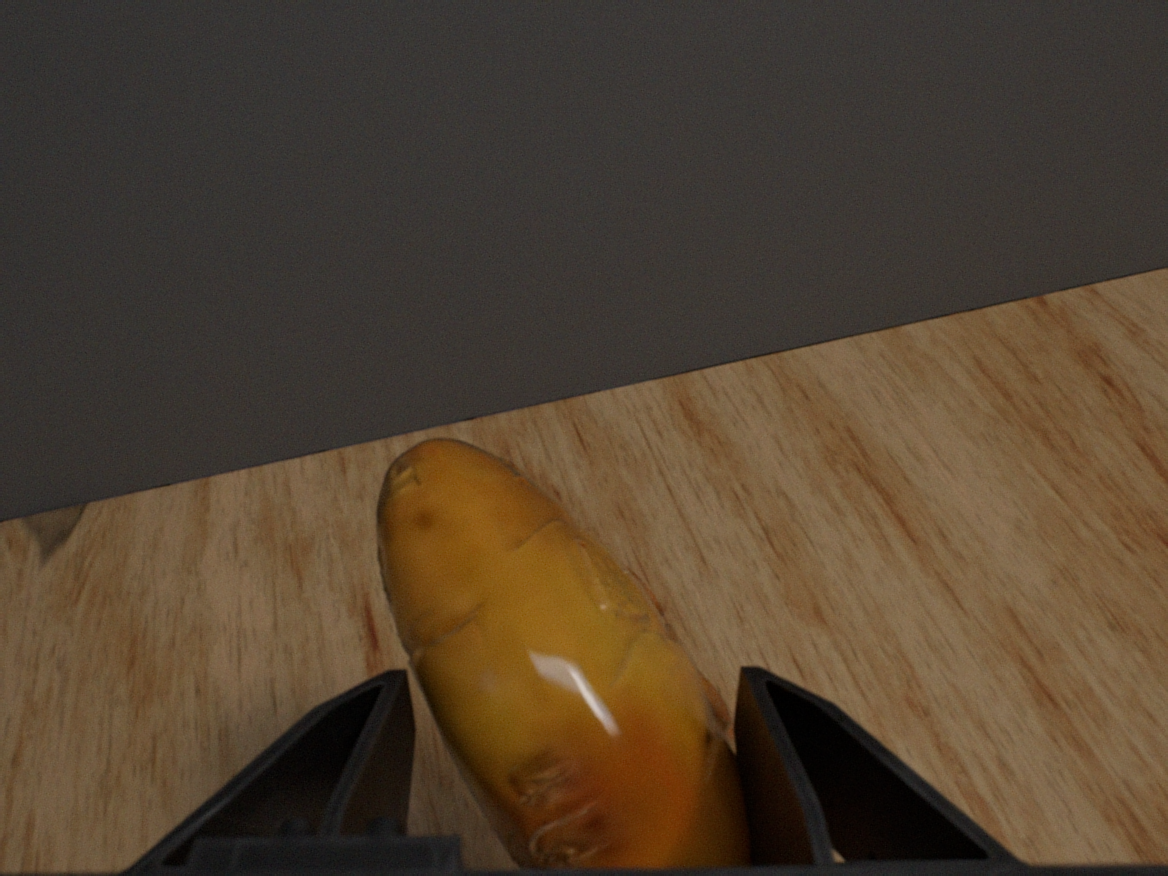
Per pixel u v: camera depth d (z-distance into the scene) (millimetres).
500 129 292
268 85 262
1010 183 371
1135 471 356
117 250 285
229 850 79
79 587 329
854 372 395
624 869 74
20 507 347
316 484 359
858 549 334
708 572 328
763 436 372
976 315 419
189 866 78
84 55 243
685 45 289
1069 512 343
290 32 253
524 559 134
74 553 339
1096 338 407
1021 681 298
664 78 295
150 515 350
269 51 255
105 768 284
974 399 383
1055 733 286
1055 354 401
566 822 123
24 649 313
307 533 343
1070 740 285
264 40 253
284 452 365
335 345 334
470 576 133
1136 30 334
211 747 288
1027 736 286
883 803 123
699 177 326
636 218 331
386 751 127
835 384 391
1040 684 297
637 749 125
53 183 265
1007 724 288
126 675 306
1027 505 346
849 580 325
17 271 281
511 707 126
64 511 353
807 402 384
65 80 246
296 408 350
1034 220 390
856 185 349
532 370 371
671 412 382
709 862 126
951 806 115
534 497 150
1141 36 336
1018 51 326
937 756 282
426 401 367
